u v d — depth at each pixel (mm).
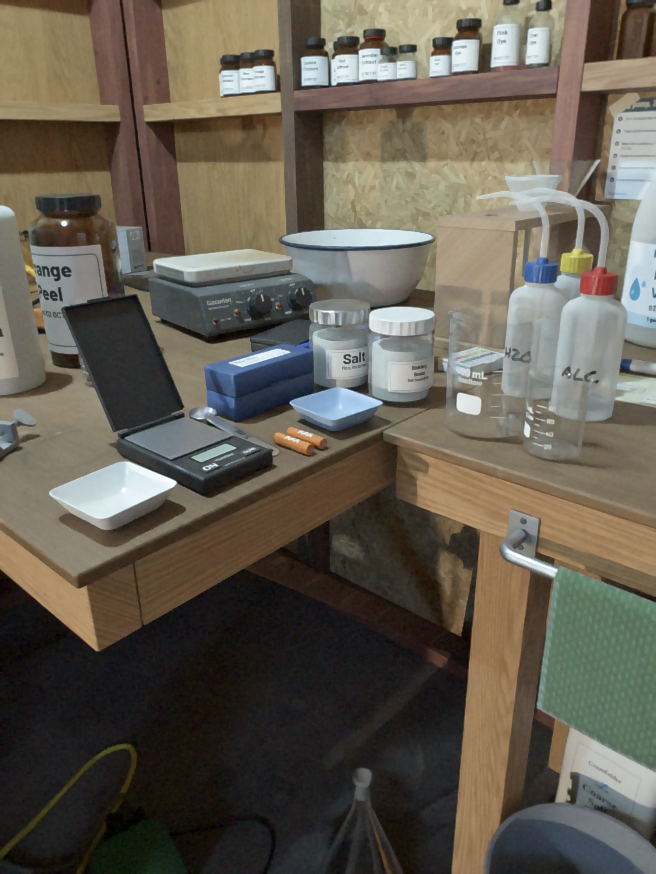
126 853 1092
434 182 1321
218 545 536
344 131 1428
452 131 1264
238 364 684
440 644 1416
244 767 1345
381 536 1726
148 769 1344
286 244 1134
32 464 589
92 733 1430
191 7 1617
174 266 991
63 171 1730
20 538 480
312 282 1050
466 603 1598
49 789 1305
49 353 919
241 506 530
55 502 523
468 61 1130
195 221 1847
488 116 1209
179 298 985
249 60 1489
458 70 1141
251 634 1717
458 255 866
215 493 534
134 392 620
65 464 588
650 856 872
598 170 1112
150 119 1707
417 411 695
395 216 1406
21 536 479
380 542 1735
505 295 839
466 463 593
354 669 1595
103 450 614
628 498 517
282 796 1283
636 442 614
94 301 612
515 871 954
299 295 1007
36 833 1220
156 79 1721
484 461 582
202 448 577
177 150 1809
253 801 1274
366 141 1398
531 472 560
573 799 1025
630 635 494
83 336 601
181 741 1407
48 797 1288
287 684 1553
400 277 1123
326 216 1531
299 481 591
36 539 473
